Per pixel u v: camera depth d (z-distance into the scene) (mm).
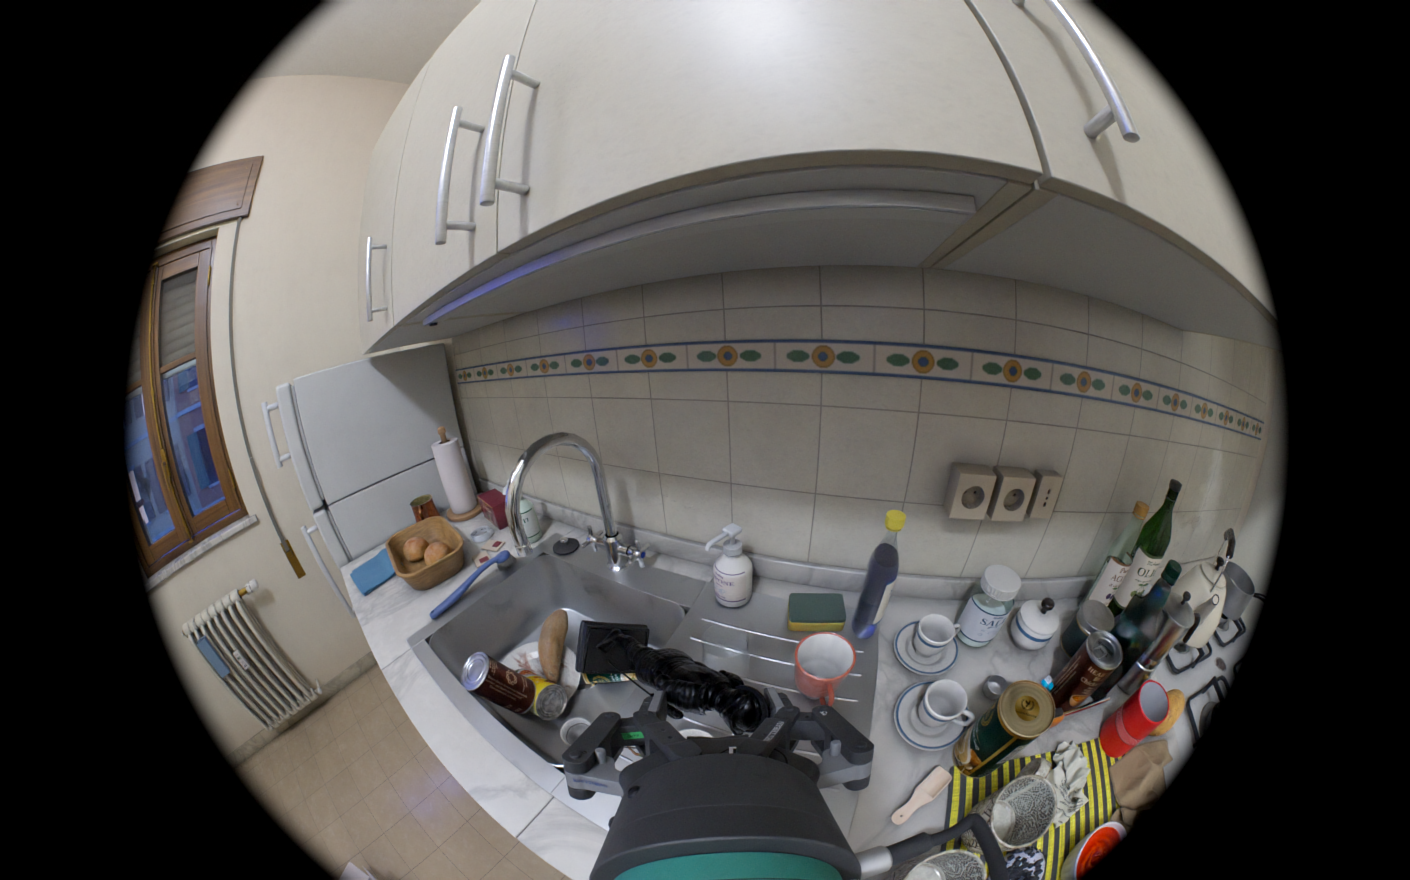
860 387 442
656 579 614
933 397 400
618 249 255
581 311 600
